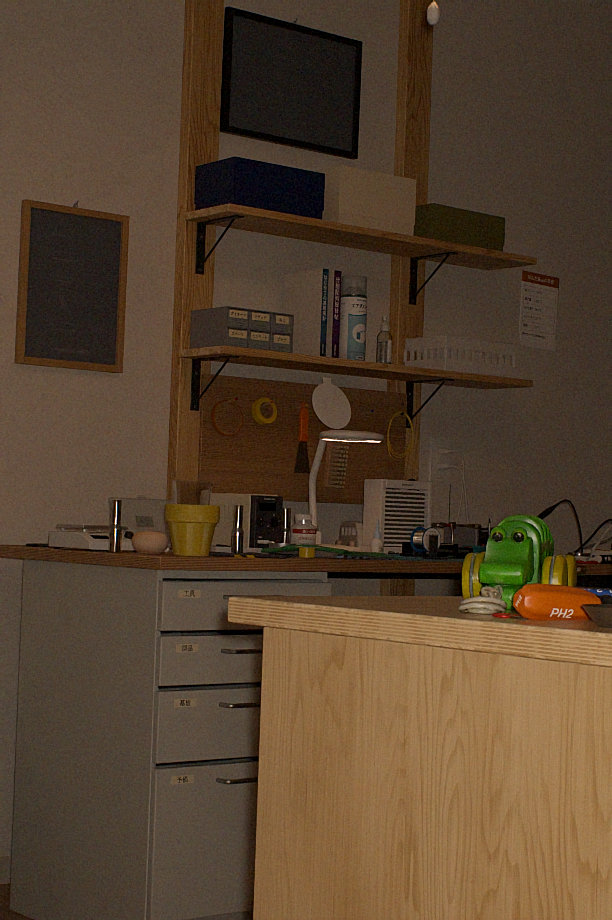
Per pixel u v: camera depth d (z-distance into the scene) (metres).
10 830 3.724
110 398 3.885
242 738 3.202
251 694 3.215
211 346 3.891
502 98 4.667
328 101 4.272
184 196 3.973
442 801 1.387
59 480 3.802
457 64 4.562
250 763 3.214
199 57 3.992
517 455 4.699
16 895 3.454
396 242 4.167
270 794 1.567
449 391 4.541
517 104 4.703
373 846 1.451
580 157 4.860
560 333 4.807
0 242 3.712
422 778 1.407
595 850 1.257
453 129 4.552
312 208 3.978
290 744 1.547
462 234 4.279
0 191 3.712
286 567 3.250
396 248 4.258
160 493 3.969
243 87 4.108
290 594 3.274
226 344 3.848
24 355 3.728
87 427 3.847
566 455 4.821
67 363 3.795
